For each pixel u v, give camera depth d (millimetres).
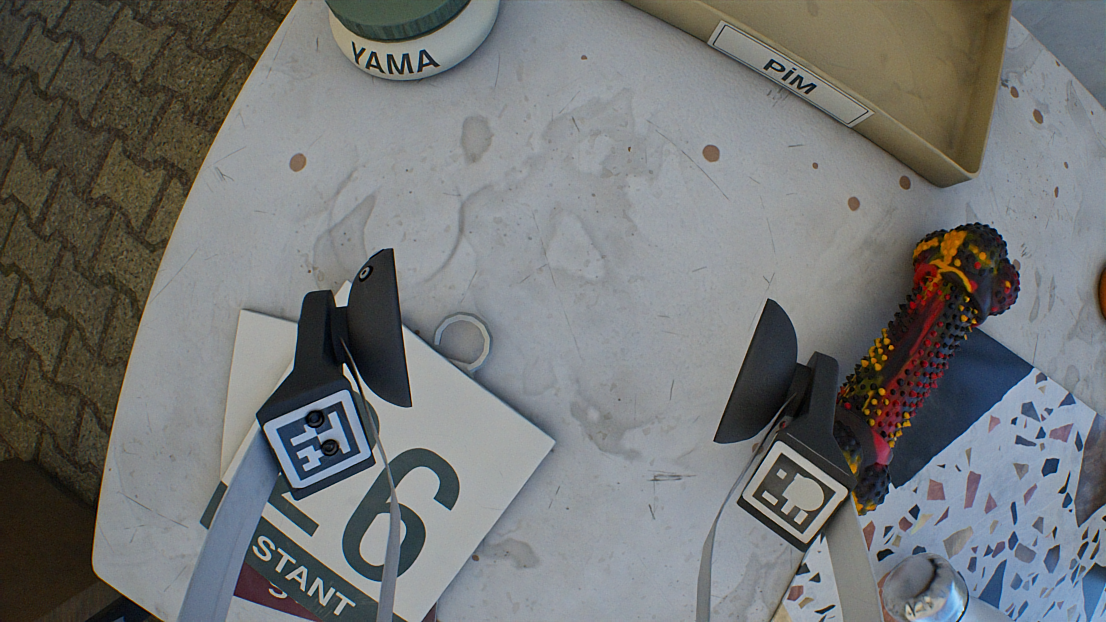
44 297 721
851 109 243
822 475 98
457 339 225
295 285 209
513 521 230
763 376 114
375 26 175
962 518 279
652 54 242
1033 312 293
